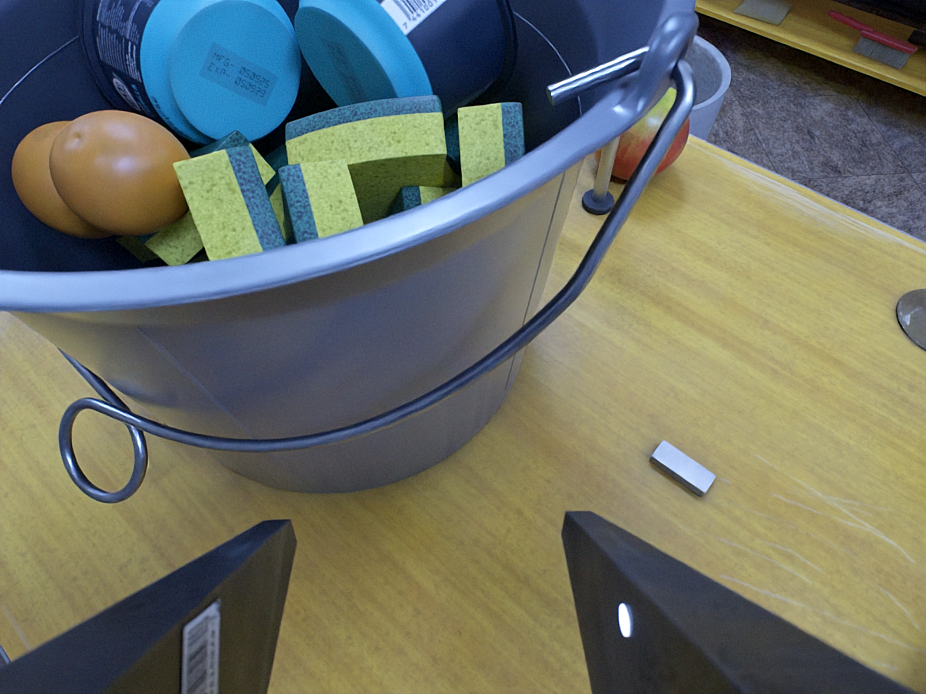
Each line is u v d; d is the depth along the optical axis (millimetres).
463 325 213
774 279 407
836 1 2104
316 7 245
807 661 68
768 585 297
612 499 323
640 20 195
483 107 246
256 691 116
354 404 224
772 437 342
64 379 372
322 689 276
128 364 188
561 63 274
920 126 1896
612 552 112
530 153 138
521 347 170
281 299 147
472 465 336
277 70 300
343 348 186
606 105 148
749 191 455
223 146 278
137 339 168
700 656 71
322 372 196
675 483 328
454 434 310
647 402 356
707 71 1543
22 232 263
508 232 185
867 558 304
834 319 387
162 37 262
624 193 154
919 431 342
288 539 143
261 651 120
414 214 127
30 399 364
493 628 289
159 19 260
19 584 304
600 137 141
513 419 351
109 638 78
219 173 207
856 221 436
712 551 307
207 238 207
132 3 265
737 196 453
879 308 392
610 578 109
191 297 117
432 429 283
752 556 305
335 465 281
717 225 436
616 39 213
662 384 363
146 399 225
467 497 325
